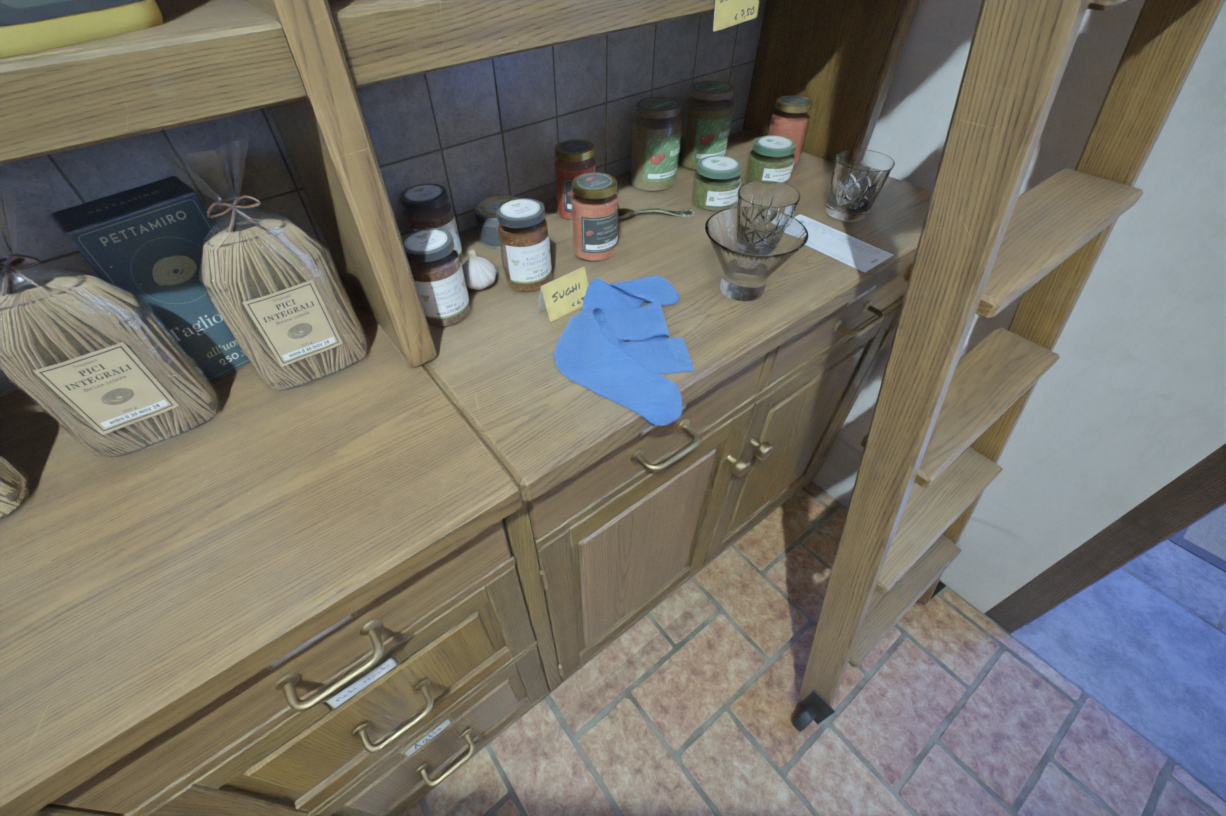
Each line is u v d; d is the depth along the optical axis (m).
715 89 0.892
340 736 0.640
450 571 0.566
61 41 0.337
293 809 0.675
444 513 0.477
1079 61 0.721
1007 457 1.050
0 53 0.319
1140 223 0.745
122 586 0.437
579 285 0.677
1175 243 0.726
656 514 0.862
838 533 1.430
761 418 0.892
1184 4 0.551
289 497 0.494
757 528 1.448
